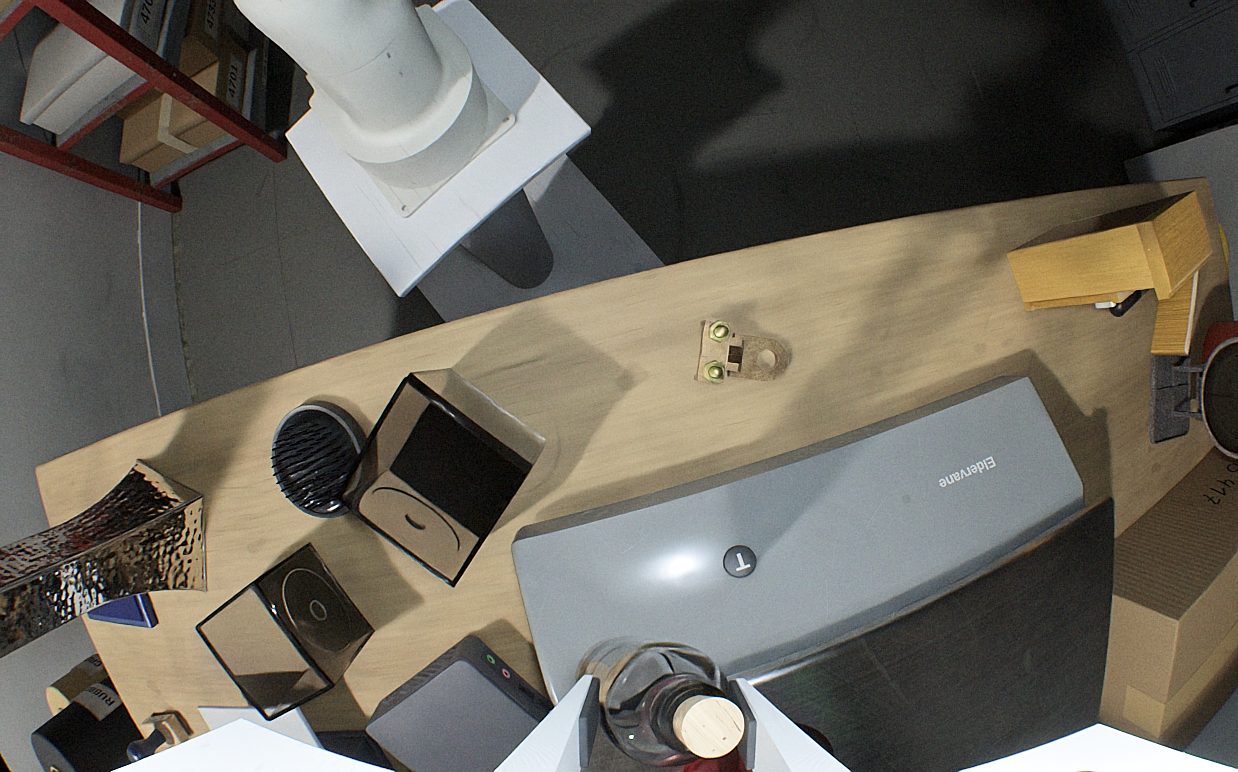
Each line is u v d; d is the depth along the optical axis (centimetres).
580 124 43.3
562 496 32.1
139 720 22.9
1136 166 147.4
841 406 35.5
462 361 30.9
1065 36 149.7
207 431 26.9
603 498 32.5
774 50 126.8
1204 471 42.8
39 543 12.3
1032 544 27.4
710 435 33.8
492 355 31.3
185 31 61.4
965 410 32.7
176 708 24.4
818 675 24.2
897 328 36.3
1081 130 149.0
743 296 34.2
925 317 36.8
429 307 111.4
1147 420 42.5
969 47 139.4
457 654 28.0
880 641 24.9
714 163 123.7
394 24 23.5
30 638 8.9
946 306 37.1
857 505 29.5
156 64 49.2
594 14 117.8
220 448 27.1
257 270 101.8
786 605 26.6
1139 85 157.9
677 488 31.5
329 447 27.9
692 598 26.7
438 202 41.1
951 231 37.3
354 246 107.4
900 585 27.2
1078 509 30.0
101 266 66.6
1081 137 148.9
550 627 25.4
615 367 32.7
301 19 17.5
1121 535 41.6
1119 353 41.4
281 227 103.0
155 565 21.4
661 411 33.2
